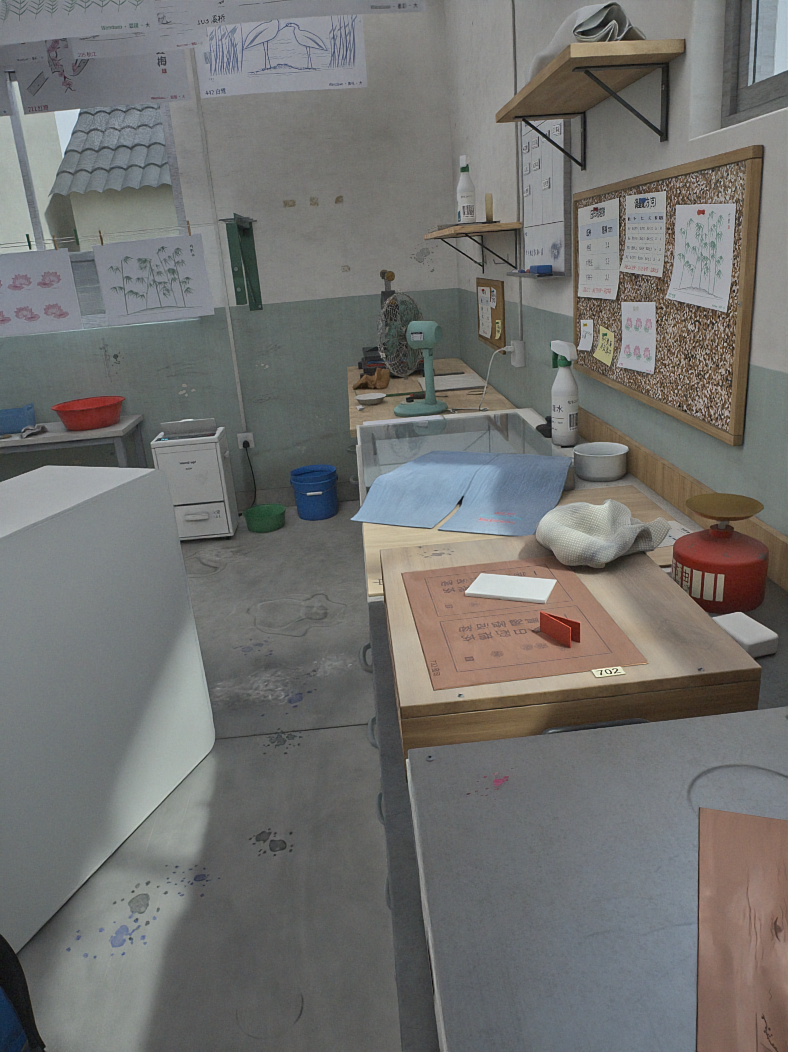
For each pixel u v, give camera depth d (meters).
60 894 1.705
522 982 0.442
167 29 3.004
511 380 2.961
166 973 1.542
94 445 4.271
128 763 1.902
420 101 3.799
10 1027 1.130
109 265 3.799
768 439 1.132
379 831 1.893
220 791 2.082
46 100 3.318
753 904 0.477
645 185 1.456
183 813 2.007
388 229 3.997
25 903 1.610
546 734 0.668
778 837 0.528
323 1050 1.365
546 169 2.126
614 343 1.722
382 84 3.760
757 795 0.574
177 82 3.342
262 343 4.149
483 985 0.442
